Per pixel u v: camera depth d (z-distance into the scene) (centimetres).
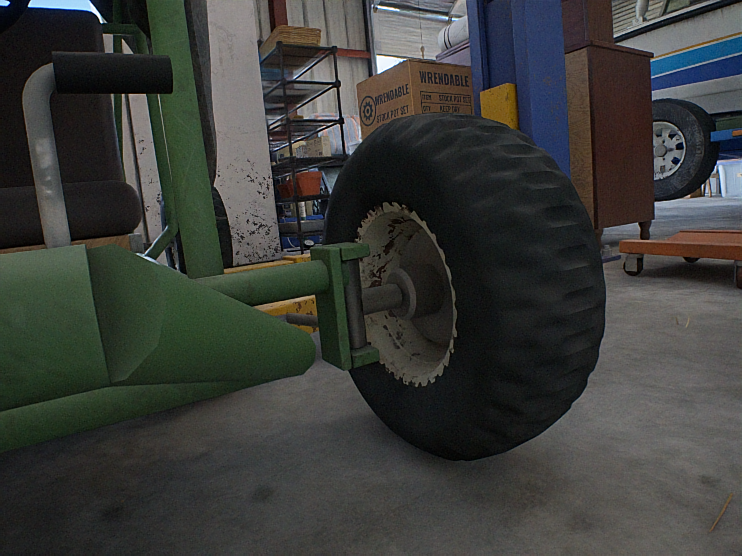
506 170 34.3
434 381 42.1
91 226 77.8
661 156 299.9
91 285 9.1
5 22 67.1
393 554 34.2
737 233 124.9
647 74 188.1
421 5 637.2
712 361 63.3
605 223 180.0
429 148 36.6
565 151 159.1
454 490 41.3
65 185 76.6
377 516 38.8
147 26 94.5
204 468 48.8
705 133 268.4
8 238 72.0
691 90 293.4
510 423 35.4
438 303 45.3
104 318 9.9
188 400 25.6
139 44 121.9
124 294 10.0
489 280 32.6
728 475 38.4
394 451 49.0
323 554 34.8
